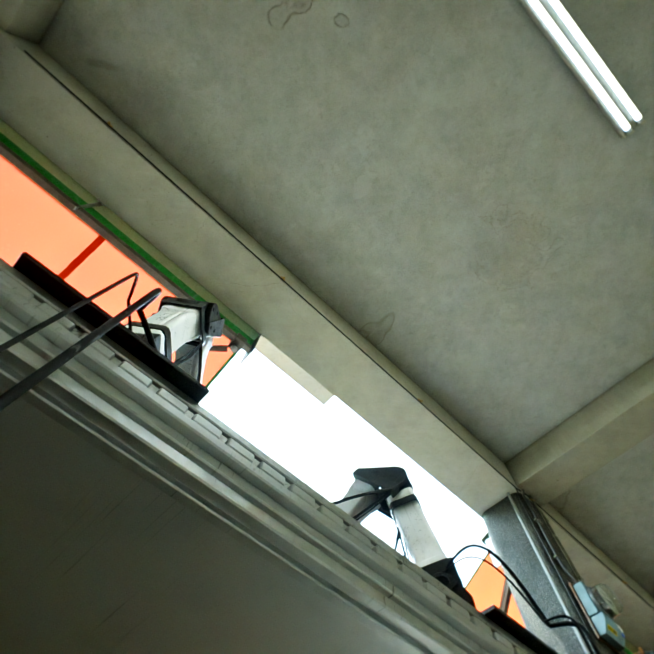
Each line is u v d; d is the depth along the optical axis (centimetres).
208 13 242.3
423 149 266.7
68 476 39.5
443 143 265.2
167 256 261.9
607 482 360.4
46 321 25.7
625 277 294.5
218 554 42.9
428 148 266.4
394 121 261.1
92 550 43.0
